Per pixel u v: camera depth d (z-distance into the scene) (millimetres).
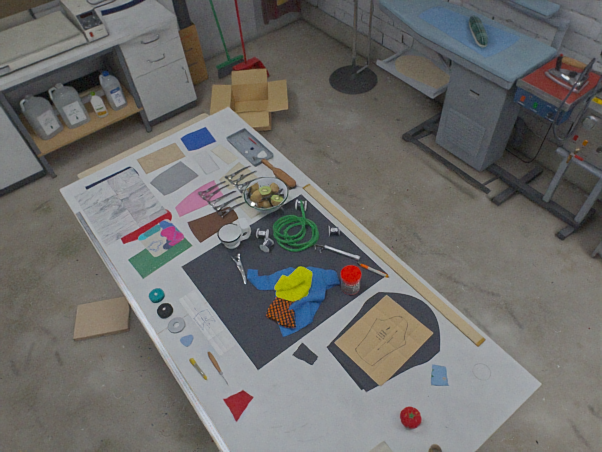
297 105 3963
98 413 2449
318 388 1566
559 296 2731
